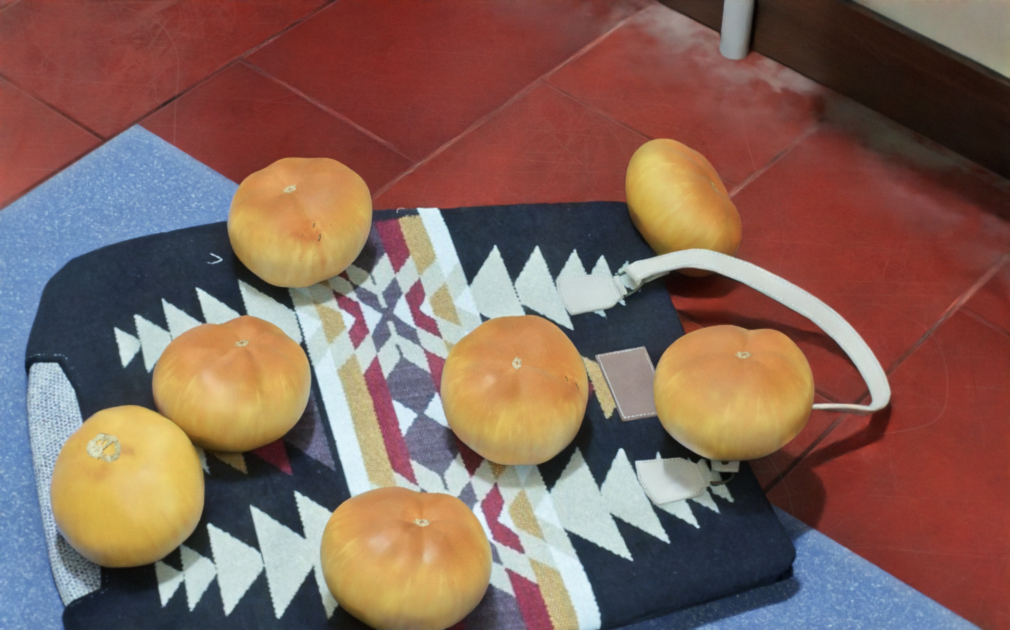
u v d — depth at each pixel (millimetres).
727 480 1570
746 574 1515
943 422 1678
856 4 1925
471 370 1548
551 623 1474
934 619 1531
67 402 1621
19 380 1659
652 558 1519
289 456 1573
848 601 1540
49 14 2007
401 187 1849
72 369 1639
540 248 1748
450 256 1736
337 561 1427
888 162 1906
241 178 1848
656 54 2003
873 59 1932
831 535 1588
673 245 1733
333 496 1547
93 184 1830
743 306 1762
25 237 1778
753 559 1522
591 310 1697
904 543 1586
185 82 1940
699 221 1726
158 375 1543
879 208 1860
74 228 1788
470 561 1433
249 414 1525
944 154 1919
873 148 1919
